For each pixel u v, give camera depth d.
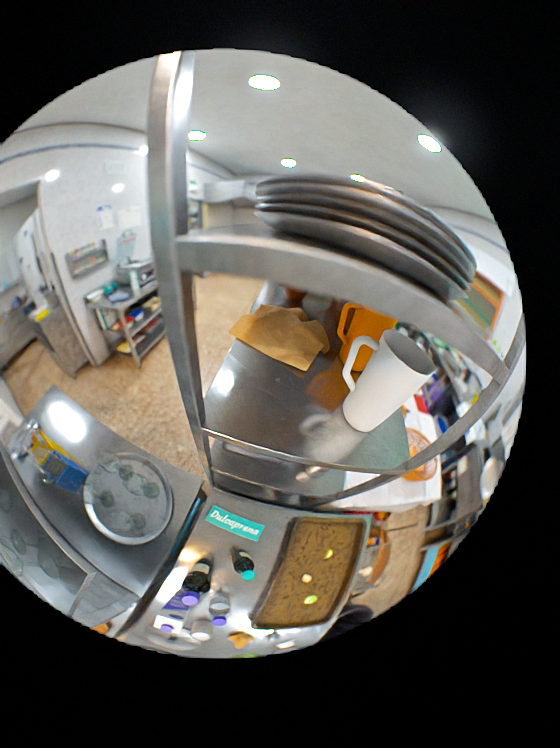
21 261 1.629
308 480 0.515
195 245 0.128
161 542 0.391
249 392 0.408
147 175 0.094
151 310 2.291
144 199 1.948
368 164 1.280
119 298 1.711
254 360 0.485
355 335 0.409
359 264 0.093
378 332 0.349
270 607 0.169
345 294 0.110
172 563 0.525
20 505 0.129
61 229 1.109
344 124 0.555
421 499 0.323
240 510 0.502
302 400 0.388
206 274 4.697
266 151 2.143
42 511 0.333
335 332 0.597
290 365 0.472
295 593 0.206
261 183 0.163
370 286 0.098
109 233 1.714
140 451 0.658
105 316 1.930
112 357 2.337
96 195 1.268
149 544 0.377
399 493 0.414
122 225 1.839
